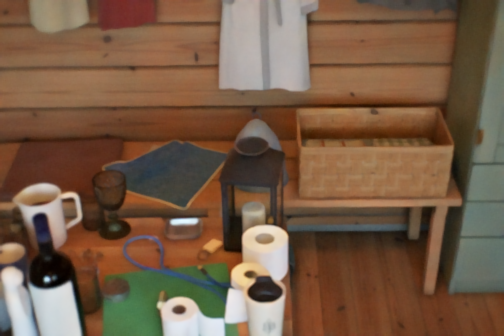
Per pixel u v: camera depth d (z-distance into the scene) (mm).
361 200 2506
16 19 2614
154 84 2748
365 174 2462
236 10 2488
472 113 2428
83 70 2721
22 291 1622
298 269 2906
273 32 2526
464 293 2778
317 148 2406
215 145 2819
